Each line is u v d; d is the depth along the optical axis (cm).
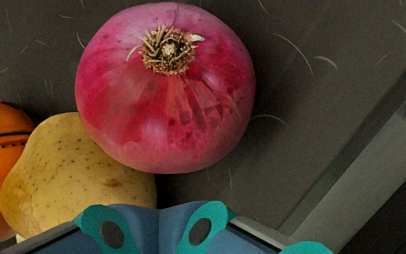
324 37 20.7
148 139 18.7
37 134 25.6
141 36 19.2
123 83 18.6
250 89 20.3
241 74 19.8
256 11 22.4
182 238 9.6
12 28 33.6
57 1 30.5
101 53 19.3
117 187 23.8
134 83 18.5
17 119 30.1
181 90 18.5
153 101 18.3
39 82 32.6
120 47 19.1
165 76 18.5
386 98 19.8
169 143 18.8
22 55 33.3
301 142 21.9
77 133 24.7
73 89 30.7
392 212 113.0
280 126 22.4
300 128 21.9
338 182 42.7
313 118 21.4
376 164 51.7
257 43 22.6
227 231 8.6
